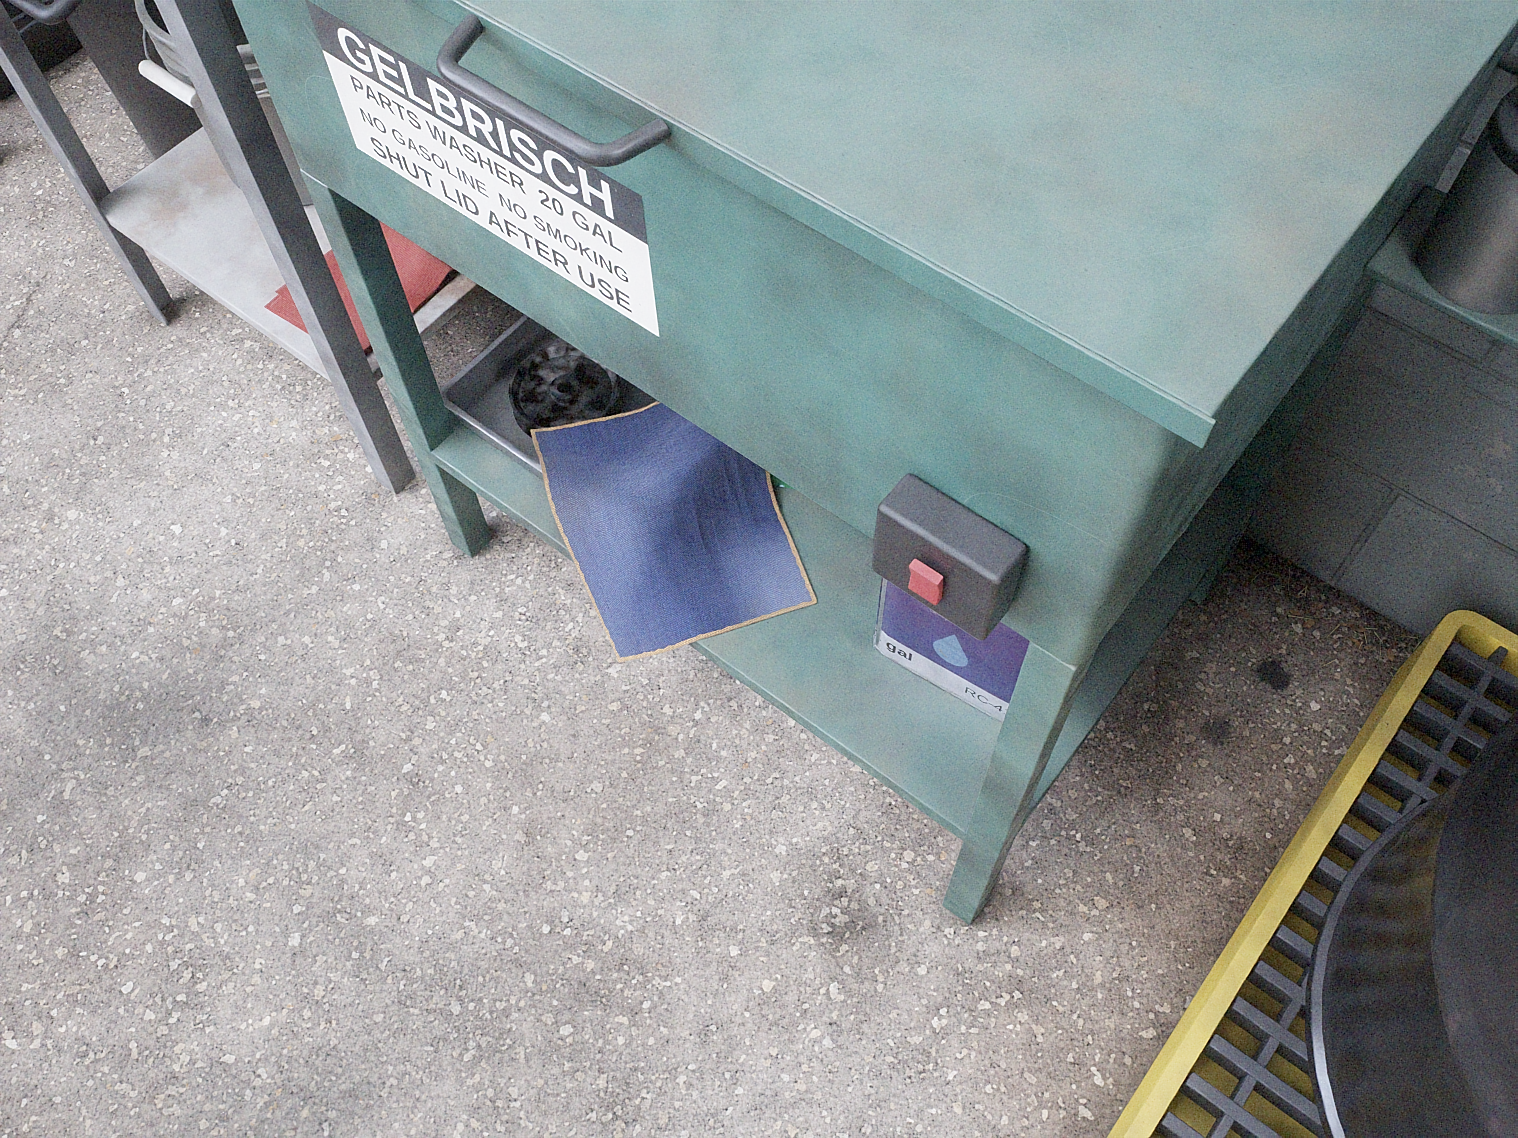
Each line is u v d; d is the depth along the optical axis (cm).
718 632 133.7
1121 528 74.7
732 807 148.2
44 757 152.4
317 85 99.8
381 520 167.5
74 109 205.2
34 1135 132.4
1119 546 76.2
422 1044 136.2
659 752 151.5
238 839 147.2
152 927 142.5
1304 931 139.5
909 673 131.4
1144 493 71.5
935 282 67.1
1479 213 87.5
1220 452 85.8
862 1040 135.7
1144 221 67.7
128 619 161.0
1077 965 139.1
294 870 145.4
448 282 160.1
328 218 117.2
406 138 96.5
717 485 138.6
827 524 140.0
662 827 147.2
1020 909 142.1
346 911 143.1
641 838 146.6
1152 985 138.0
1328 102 71.8
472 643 158.7
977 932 140.9
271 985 139.3
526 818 147.9
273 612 161.2
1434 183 103.5
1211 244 66.9
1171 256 66.5
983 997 137.6
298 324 156.9
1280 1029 123.1
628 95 72.8
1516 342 91.4
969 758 126.9
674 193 79.6
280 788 150.1
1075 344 63.9
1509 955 89.0
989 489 80.3
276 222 129.2
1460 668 142.9
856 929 141.3
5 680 157.3
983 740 127.8
